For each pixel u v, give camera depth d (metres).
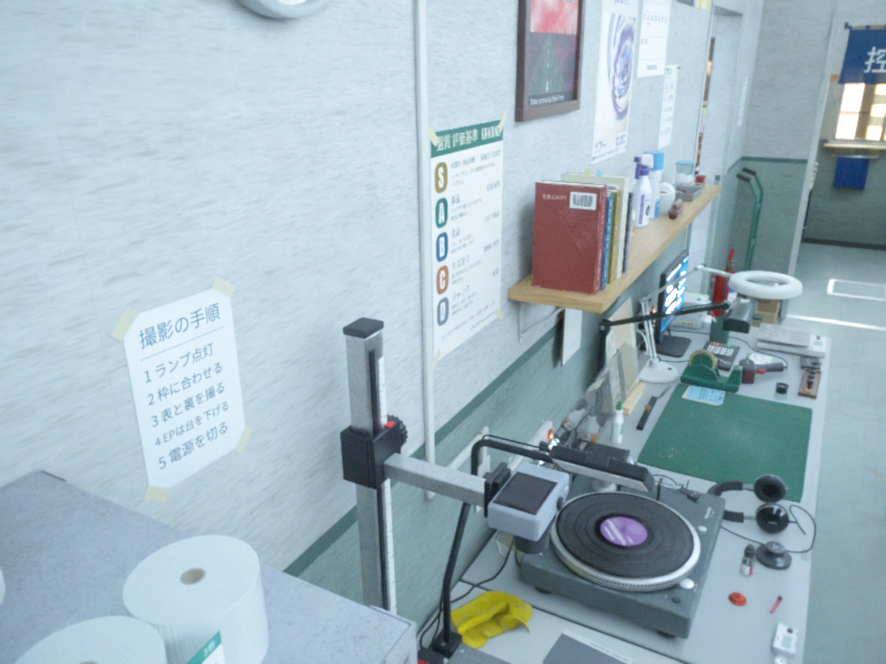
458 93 1.228
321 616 0.468
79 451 0.684
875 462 3.383
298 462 1.000
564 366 2.066
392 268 1.134
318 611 0.472
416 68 1.091
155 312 0.735
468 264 1.376
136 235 0.700
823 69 4.617
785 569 1.612
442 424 1.398
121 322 0.700
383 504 1.049
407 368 1.234
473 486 0.938
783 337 2.794
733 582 1.575
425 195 1.166
